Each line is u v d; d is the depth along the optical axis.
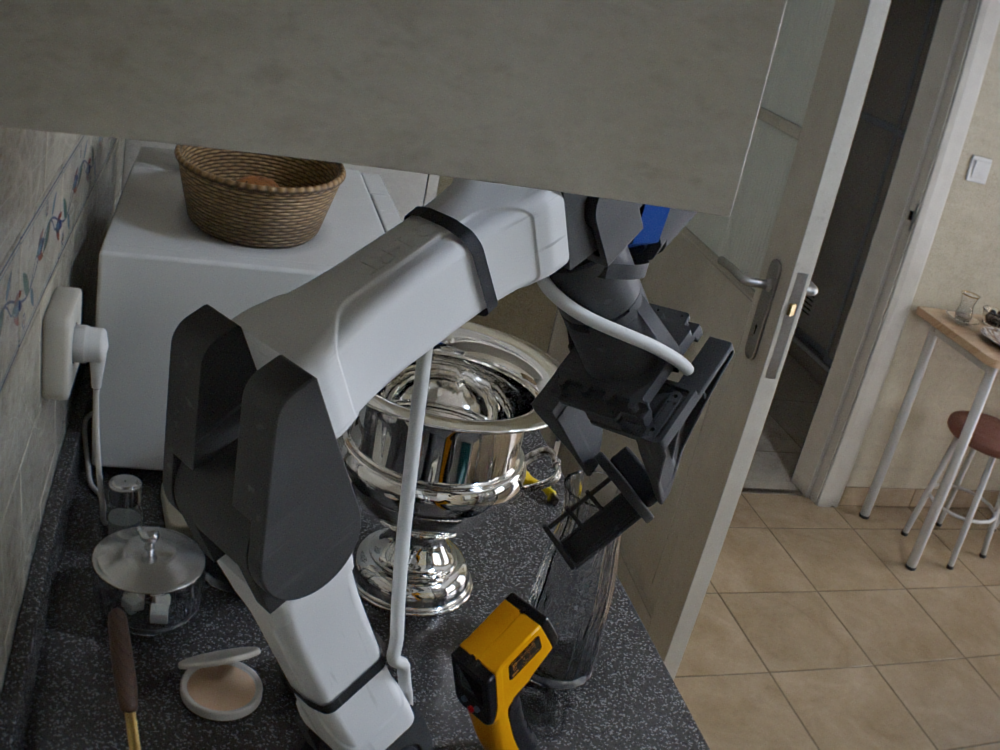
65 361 0.889
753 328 1.911
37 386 0.870
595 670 0.995
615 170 0.367
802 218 1.779
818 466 3.366
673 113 0.363
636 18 0.344
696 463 2.125
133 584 0.865
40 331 0.864
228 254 1.077
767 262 1.893
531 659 0.781
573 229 0.569
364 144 0.342
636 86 0.355
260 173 1.286
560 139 0.357
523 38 0.338
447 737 0.871
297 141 0.336
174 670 0.873
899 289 3.064
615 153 0.364
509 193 0.546
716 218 2.165
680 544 2.135
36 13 0.297
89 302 1.245
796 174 1.813
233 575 0.538
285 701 0.870
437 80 0.338
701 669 2.459
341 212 1.294
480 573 1.110
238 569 0.535
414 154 0.347
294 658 0.566
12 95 0.306
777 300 1.843
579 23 0.341
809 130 1.778
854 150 4.370
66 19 0.300
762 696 2.400
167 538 0.926
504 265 0.549
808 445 3.421
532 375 1.023
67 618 0.899
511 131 0.352
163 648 0.895
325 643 0.572
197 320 0.490
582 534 0.778
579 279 0.626
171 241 1.080
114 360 1.068
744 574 2.898
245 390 0.456
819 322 4.558
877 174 4.200
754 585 2.854
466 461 0.932
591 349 0.673
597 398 0.695
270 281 1.072
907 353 3.196
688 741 0.922
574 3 0.337
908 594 2.954
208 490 0.499
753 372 1.906
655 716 0.947
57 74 0.307
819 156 1.738
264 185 1.170
